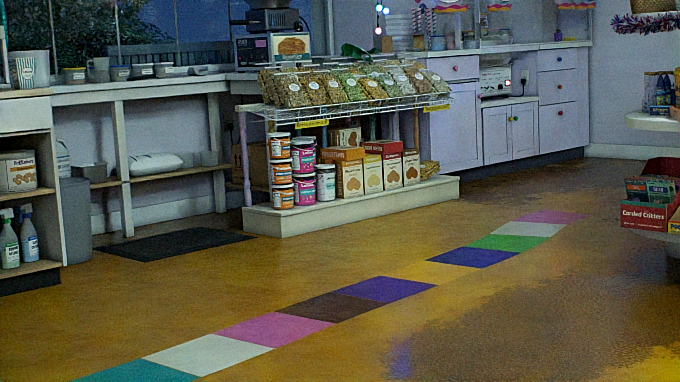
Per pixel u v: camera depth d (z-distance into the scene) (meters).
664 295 3.572
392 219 5.373
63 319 3.672
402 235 4.919
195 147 5.811
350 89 5.369
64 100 4.924
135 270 4.440
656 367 2.821
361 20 6.296
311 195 5.156
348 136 5.584
